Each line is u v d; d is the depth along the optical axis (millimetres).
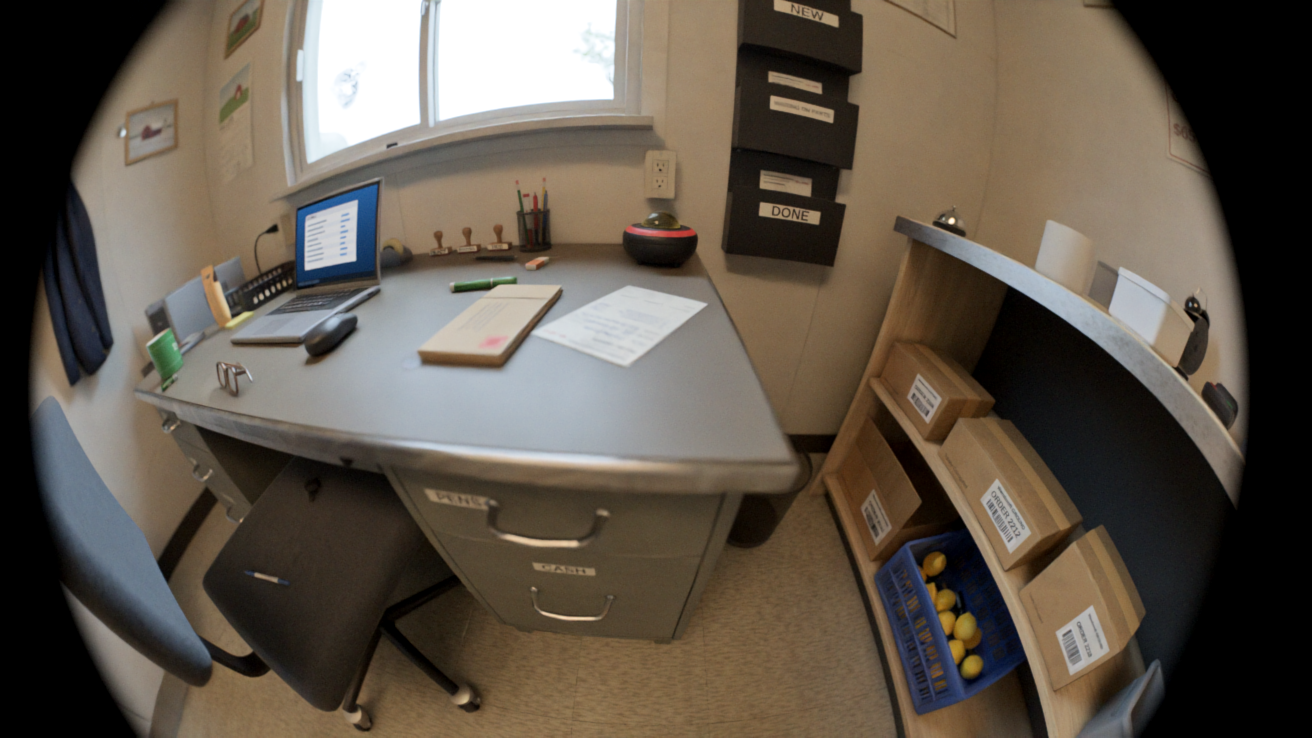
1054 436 465
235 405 262
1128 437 235
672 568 412
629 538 370
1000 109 459
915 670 458
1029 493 338
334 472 532
